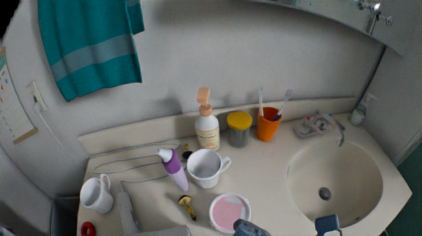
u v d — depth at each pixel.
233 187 0.409
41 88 0.165
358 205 0.508
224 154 0.480
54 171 0.354
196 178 0.337
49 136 0.263
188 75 0.381
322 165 0.650
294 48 0.416
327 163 0.655
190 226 0.324
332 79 0.557
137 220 0.304
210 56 0.364
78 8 0.096
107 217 0.282
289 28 0.364
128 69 0.234
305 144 0.545
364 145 0.577
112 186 0.346
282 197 0.402
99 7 0.123
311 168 0.636
